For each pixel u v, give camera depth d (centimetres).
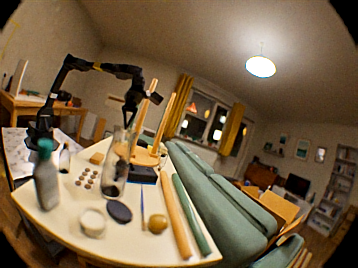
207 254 16.4
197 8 95.8
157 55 250.7
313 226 70.9
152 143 114.2
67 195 18.8
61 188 19.3
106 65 35.8
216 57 187.6
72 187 22.3
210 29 126.3
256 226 25.7
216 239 26.4
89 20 128.6
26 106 50.5
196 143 310.3
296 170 203.7
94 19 131.6
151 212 28.4
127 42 215.7
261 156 348.0
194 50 191.3
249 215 31.3
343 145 67.1
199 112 317.1
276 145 299.9
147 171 45.3
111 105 254.3
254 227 25.8
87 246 10.4
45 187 11.2
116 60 245.1
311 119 178.1
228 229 26.1
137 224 22.1
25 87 66.2
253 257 16.2
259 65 117.4
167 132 264.2
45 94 116.2
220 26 113.5
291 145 244.1
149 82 269.6
